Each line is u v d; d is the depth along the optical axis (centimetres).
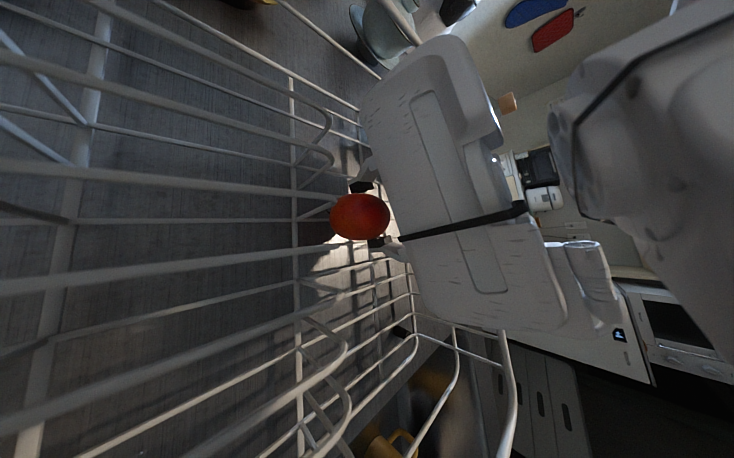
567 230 142.4
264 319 13.3
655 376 245.6
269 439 12.2
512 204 11.6
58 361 7.9
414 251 11.5
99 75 8.9
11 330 7.4
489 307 9.1
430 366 40.8
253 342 12.6
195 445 10.1
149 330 9.7
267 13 18.2
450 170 9.4
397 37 24.2
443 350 38.9
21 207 5.6
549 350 104.7
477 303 9.5
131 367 9.1
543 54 125.0
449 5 32.6
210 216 12.3
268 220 12.7
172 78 12.3
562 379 140.2
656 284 102.5
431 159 10.0
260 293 13.4
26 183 8.2
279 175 16.0
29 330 7.6
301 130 18.4
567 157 8.6
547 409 135.5
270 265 14.2
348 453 7.9
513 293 8.3
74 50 9.7
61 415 7.7
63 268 7.4
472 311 9.7
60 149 8.9
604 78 5.0
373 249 15.4
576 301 8.0
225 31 15.1
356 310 18.9
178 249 11.0
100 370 8.5
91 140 8.5
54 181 8.6
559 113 6.4
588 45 120.7
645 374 81.5
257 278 13.5
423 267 11.3
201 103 13.1
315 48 21.8
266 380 12.7
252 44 16.5
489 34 109.3
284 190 6.8
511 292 8.4
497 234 8.3
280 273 14.6
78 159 8.1
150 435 9.1
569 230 141.6
